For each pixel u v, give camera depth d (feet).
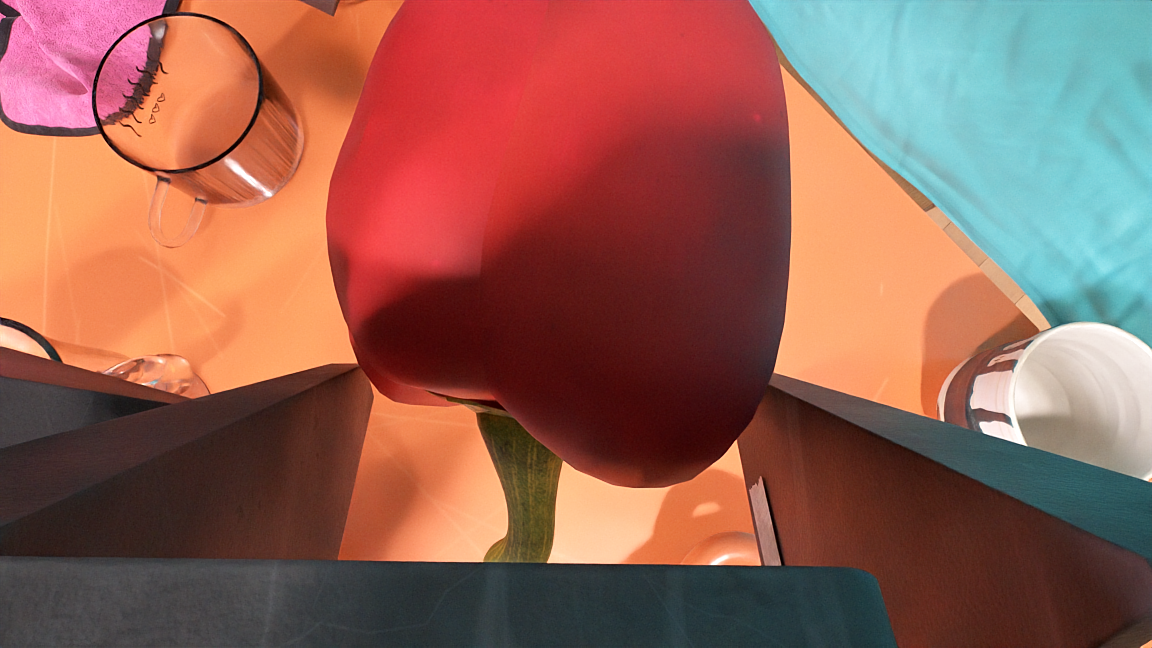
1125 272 1.228
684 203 0.278
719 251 0.280
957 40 1.145
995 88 1.161
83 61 1.488
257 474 0.284
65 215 1.515
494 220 0.298
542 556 0.407
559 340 0.278
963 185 1.397
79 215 1.515
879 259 1.493
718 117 0.295
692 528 1.421
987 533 0.199
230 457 0.259
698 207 0.279
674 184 0.280
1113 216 1.169
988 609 0.198
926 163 1.428
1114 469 1.167
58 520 0.168
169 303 1.488
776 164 0.311
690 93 0.295
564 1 0.328
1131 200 1.120
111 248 1.505
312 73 1.555
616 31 0.311
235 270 1.497
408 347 0.317
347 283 0.327
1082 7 0.954
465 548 1.418
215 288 1.492
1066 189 1.204
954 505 0.216
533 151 0.298
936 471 0.226
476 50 0.318
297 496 0.330
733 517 1.424
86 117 1.491
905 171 1.495
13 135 1.540
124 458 0.208
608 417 0.280
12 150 1.536
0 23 1.499
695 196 0.279
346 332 1.478
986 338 1.469
